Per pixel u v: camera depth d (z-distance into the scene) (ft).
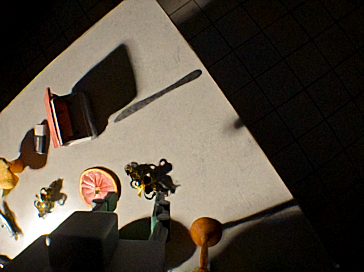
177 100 1.221
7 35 4.585
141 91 1.257
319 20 3.468
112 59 1.288
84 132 1.244
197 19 3.828
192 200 1.206
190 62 1.210
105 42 1.297
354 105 3.374
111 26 1.291
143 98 1.255
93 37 1.311
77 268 0.312
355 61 3.364
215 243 1.167
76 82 1.329
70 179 1.334
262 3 3.635
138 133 1.259
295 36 3.544
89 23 4.190
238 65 3.708
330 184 3.441
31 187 1.389
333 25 3.425
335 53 3.427
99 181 1.285
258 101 3.652
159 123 1.238
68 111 1.193
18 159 1.389
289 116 3.566
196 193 1.202
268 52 3.624
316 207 3.478
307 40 3.509
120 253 0.387
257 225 1.146
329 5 3.430
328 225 3.435
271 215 1.134
